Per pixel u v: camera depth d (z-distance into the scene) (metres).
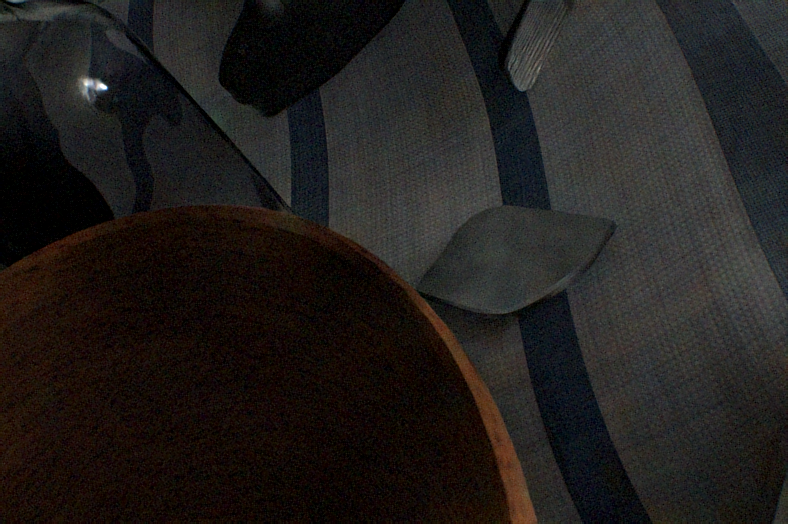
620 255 0.153
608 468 0.135
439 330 0.094
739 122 0.160
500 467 0.083
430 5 0.212
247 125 0.216
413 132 0.192
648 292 0.148
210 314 0.137
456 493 0.112
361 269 0.104
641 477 0.132
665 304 0.146
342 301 0.119
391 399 0.122
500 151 0.179
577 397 0.143
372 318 0.115
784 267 0.142
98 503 0.146
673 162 0.159
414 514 0.122
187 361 0.143
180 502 0.146
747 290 0.141
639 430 0.136
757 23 0.170
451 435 0.109
